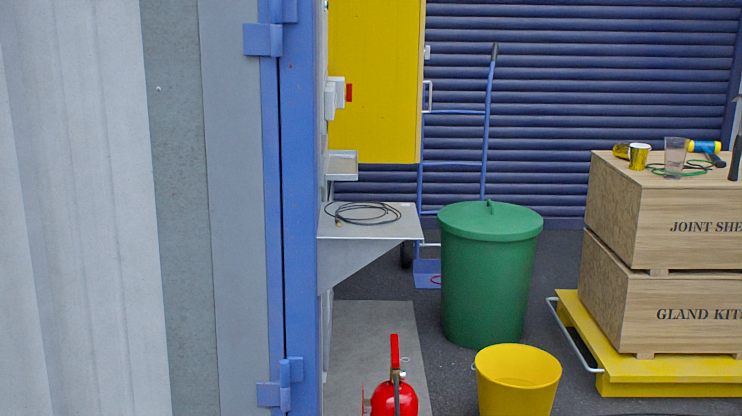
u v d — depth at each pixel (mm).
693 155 3071
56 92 1650
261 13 1569
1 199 1730
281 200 1740
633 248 2681
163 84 1624
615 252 2858
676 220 2647
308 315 1799
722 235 2673
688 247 2683
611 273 2903
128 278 1800
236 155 1669
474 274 3030
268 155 1667
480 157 4578
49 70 1639
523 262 3039
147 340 1854
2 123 1631
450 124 4511
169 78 1620
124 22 1610
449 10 4295
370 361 3041
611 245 2900
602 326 3003
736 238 2679
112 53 1630
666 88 4467
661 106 4507
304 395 1869
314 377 1854
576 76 4434
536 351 2615
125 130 1685
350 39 2507
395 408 2060
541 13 4313
